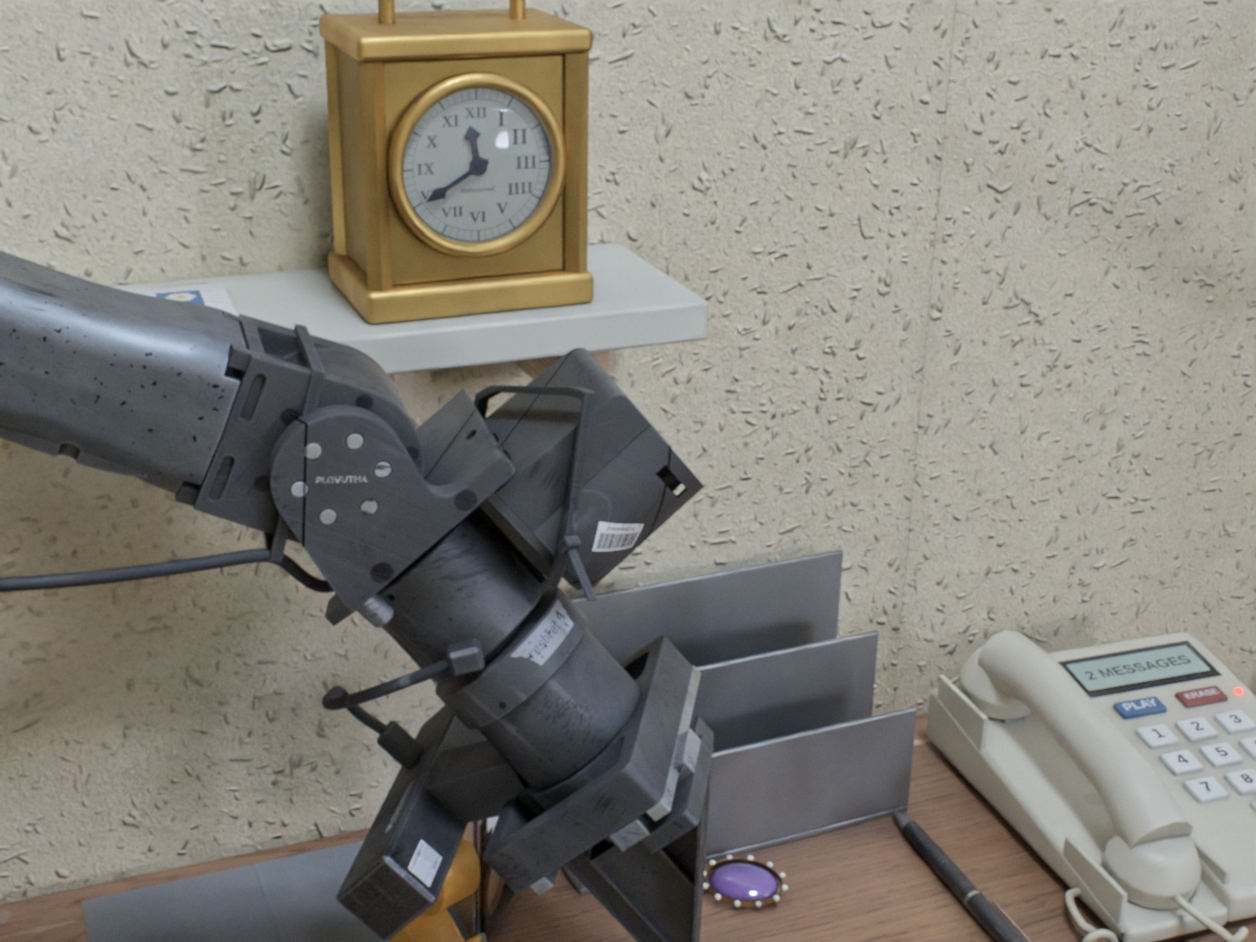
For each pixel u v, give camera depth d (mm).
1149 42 902
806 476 920
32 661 791
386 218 681
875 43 840
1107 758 827
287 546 818
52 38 696
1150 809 801
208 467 556
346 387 558
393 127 672
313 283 748
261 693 842
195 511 794
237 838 867
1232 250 976
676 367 864
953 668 1011
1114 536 1022
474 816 651
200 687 828
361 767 880
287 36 731
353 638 850
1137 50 901
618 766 595
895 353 912
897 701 1004
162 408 542
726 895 825
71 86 705
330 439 553
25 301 524
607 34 786
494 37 668
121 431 542
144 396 539
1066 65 887
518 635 616
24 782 811
